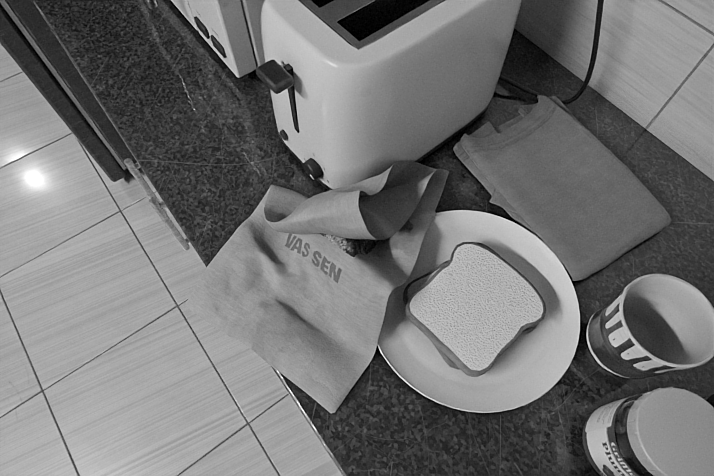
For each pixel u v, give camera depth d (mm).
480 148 571
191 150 597
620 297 404
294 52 428
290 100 479
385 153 509
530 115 594
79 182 1607
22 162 1646
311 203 473
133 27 700
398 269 485
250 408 1275
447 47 443
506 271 487
